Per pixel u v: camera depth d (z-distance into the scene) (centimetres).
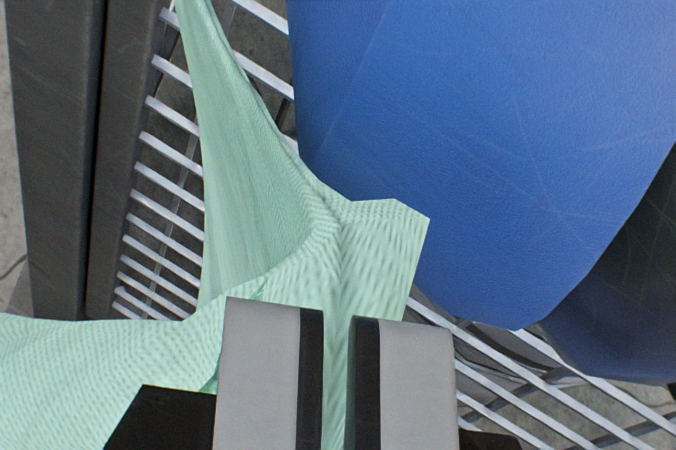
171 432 9.3
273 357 9.3
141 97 63.4
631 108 13.9
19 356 12.4
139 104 64.1
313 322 9.6
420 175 15.5
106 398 11.5
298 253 11.2
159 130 132.1
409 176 15.7
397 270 10.7
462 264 16.2
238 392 9.1
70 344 12.1
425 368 9.5
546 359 97.2
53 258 95.4
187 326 11.4
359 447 9.0
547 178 14.6
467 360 106.4
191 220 131.3
